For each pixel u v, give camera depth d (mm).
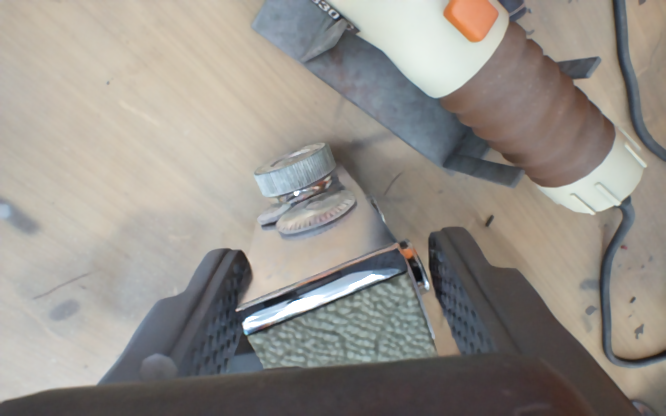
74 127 173
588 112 161
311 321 93
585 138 164
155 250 197
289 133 200
